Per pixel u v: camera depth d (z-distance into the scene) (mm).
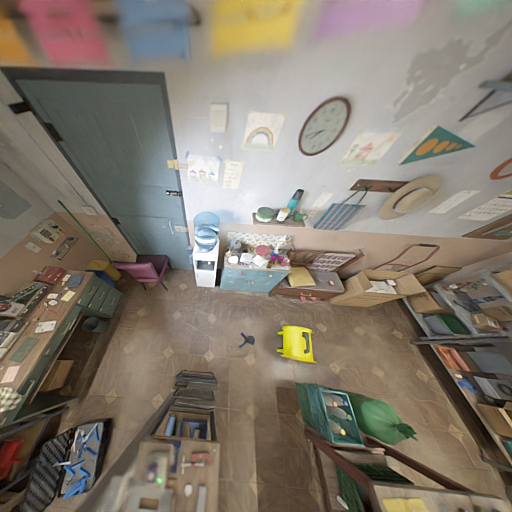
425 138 895
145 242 2057
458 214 1308
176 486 812
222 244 1944
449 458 1429
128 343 1942
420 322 2059
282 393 1682
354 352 1932
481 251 1677
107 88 826
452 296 1866
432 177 1054
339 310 2253
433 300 1977
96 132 1013
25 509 997
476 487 1334
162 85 797
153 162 1150
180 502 784
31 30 685
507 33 603
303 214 1304
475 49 638
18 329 1257
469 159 967
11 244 1338
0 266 1282
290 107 830
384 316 2213
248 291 2406
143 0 265
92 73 781
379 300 2000
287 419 1562
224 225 1648
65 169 1241
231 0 254
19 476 1195
